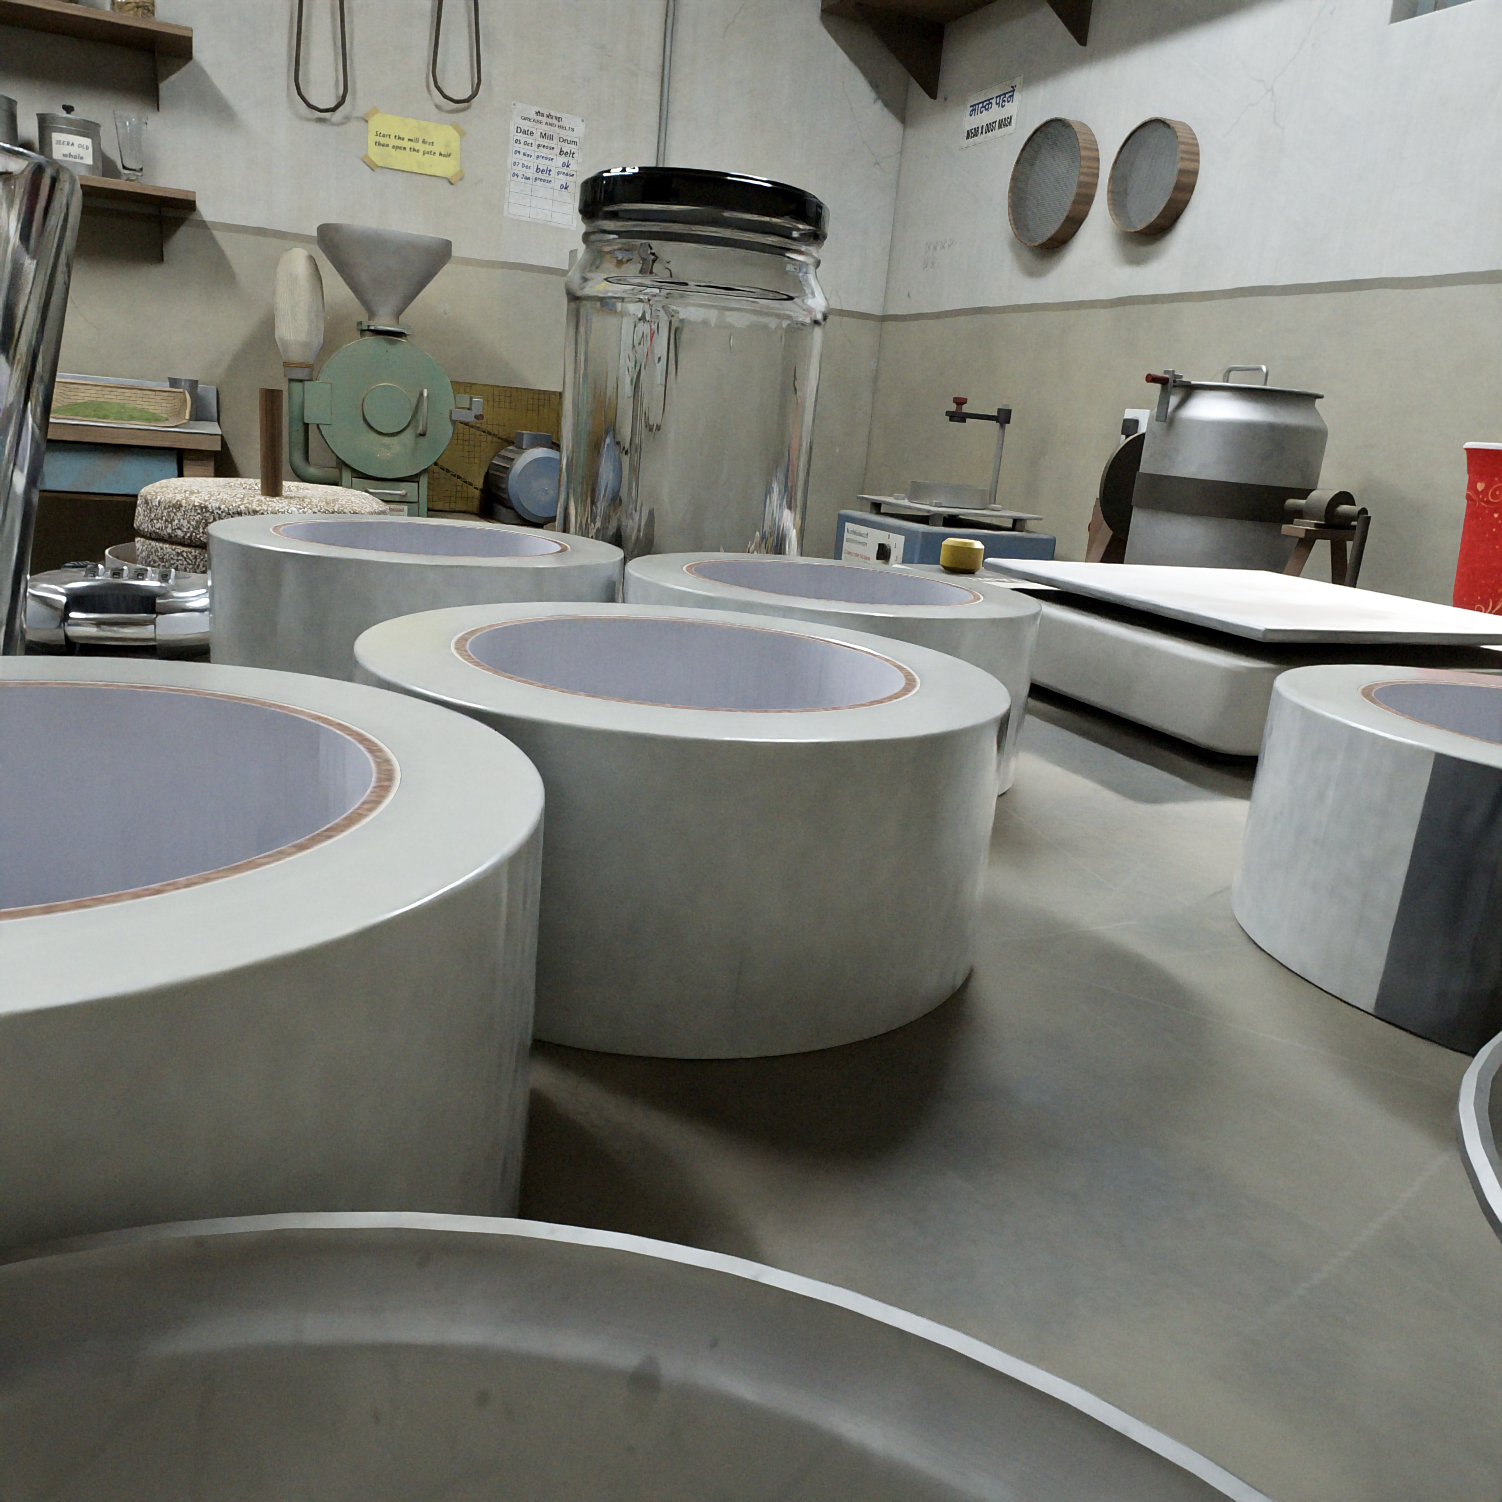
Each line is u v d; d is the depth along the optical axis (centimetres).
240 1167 9.4
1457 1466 11.7
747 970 17.5
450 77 330.2
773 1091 17.2
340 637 30.1
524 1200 14.3
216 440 275.9
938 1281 13.6
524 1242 8.5
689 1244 13.8
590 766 16.6
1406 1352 13.2
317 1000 9.5
